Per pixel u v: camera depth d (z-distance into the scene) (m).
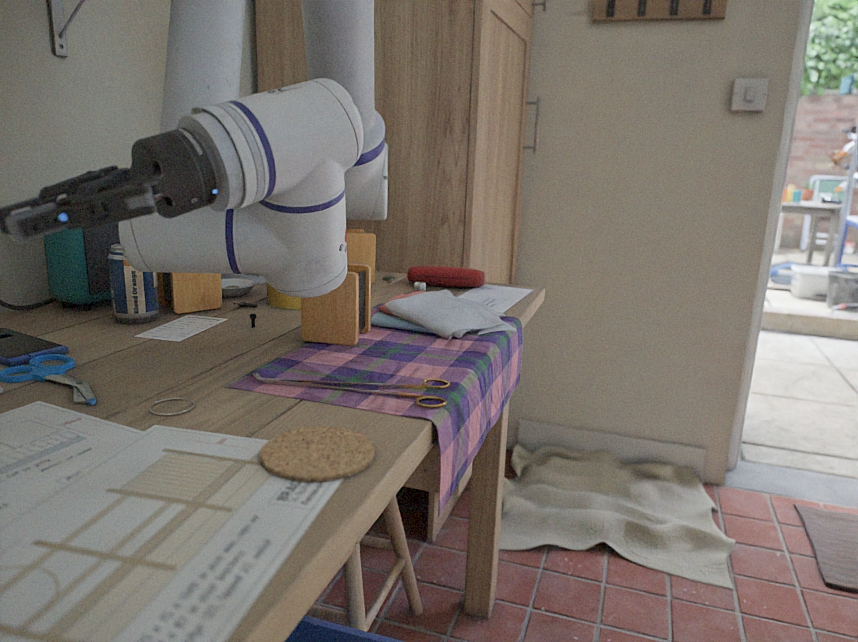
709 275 1.961
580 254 2.068
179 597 0.389
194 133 0.606
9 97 1.004
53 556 0.422
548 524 1.805
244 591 0.397
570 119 1.981
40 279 1.095
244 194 0.625
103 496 0.496
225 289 1.137
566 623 1.453
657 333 2.050
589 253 2.058
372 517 0.526
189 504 0.490
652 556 1.704
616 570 1.647
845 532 1.837
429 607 1.490
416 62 1.451
